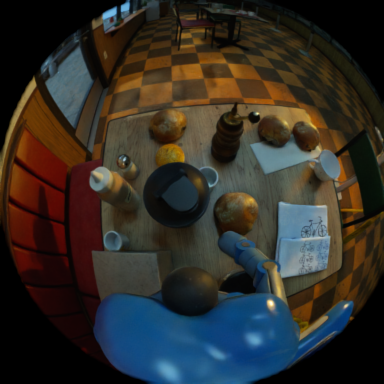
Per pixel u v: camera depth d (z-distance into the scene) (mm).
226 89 1528
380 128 1508
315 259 399
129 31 1706
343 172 1323
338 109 1599
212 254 421
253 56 1773
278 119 462
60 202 681
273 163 488
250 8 4384
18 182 337
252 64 1700
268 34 2229
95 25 560
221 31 2062
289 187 471
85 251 673
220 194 462
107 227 431
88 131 1321
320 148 515
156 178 280
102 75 1354
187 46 1808
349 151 639
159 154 456
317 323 170
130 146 498
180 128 476
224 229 409
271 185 472
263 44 1963
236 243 147
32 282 250
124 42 1684
